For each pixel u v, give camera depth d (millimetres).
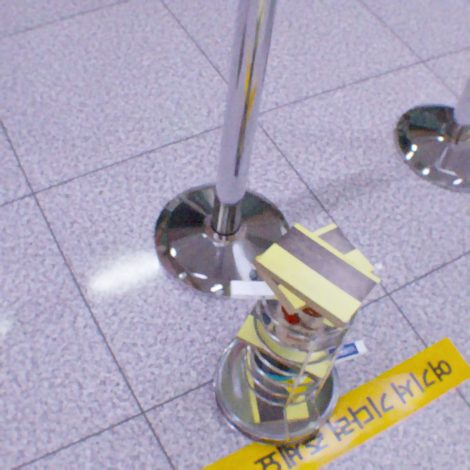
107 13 2028
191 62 1930
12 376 1348
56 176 1650
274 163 1742
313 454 1321
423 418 1385
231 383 1371
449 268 1611
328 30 2080
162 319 1461
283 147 1776
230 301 1503
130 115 1789
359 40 2069
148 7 2061
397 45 2077
